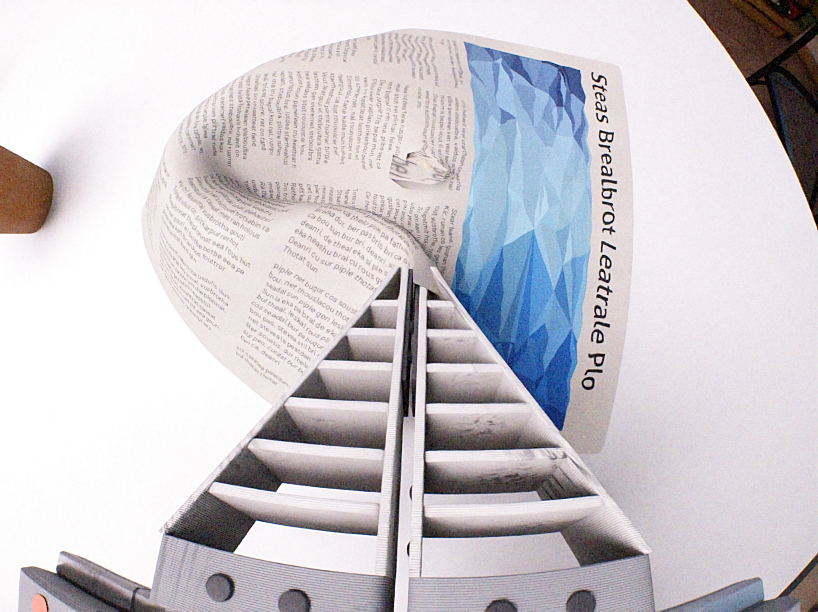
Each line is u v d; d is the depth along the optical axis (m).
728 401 0.172
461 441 0.074
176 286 0.128
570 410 0.173
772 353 0.171
